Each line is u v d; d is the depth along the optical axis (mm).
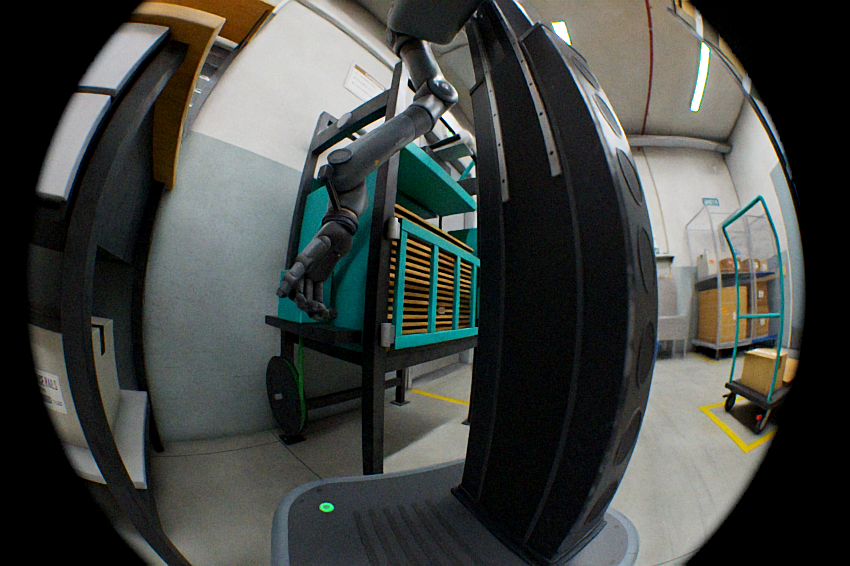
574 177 187
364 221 625
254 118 717
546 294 218
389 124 403
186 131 455
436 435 923
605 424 133
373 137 382
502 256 284
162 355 466
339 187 383
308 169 847
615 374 138
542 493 162
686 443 358
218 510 257
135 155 183
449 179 914
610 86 1490
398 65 628
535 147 232
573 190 189
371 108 659
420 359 661
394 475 339
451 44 1413
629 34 692
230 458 495
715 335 1093
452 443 851
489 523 204
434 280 691
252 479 441
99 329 171
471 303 935
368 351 527
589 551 98
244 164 722
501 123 288
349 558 140
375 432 501
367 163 380
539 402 204
